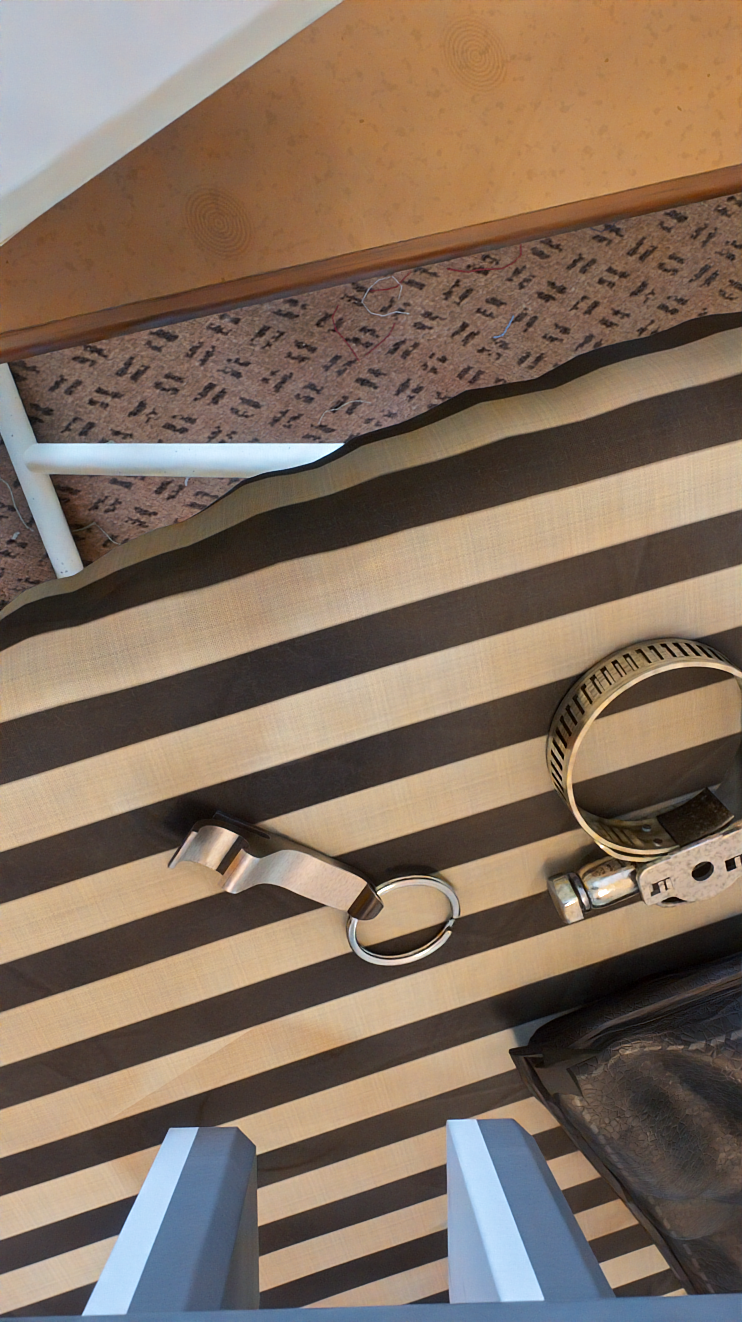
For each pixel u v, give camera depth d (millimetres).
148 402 970
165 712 231
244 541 227
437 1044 295
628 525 235
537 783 263
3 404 917
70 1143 282
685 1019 278
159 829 245
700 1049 274
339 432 1020
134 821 243
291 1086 290
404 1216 326
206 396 979
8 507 985
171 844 248
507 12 238
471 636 240
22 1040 263
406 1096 301
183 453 849
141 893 252
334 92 237
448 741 252
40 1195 288
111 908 252
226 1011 274
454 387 1024
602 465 228
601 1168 303
